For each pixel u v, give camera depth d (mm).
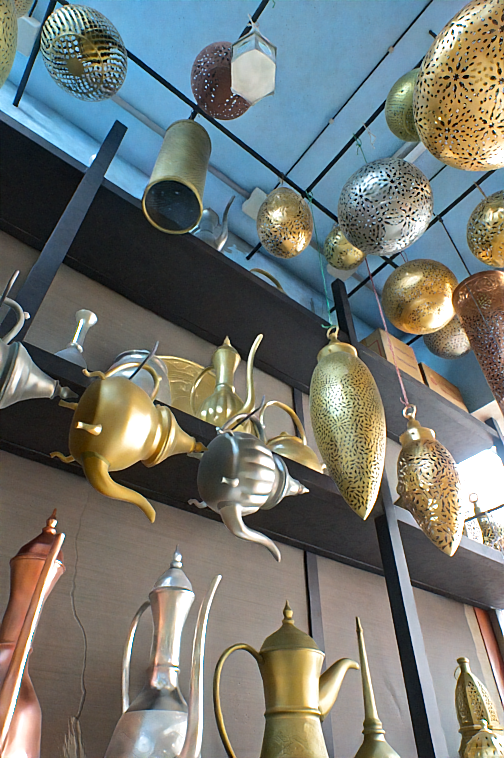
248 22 1094
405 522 895
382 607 1049
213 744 673
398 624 751
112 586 706
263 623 834
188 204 997
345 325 1230
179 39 1202
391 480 1367
